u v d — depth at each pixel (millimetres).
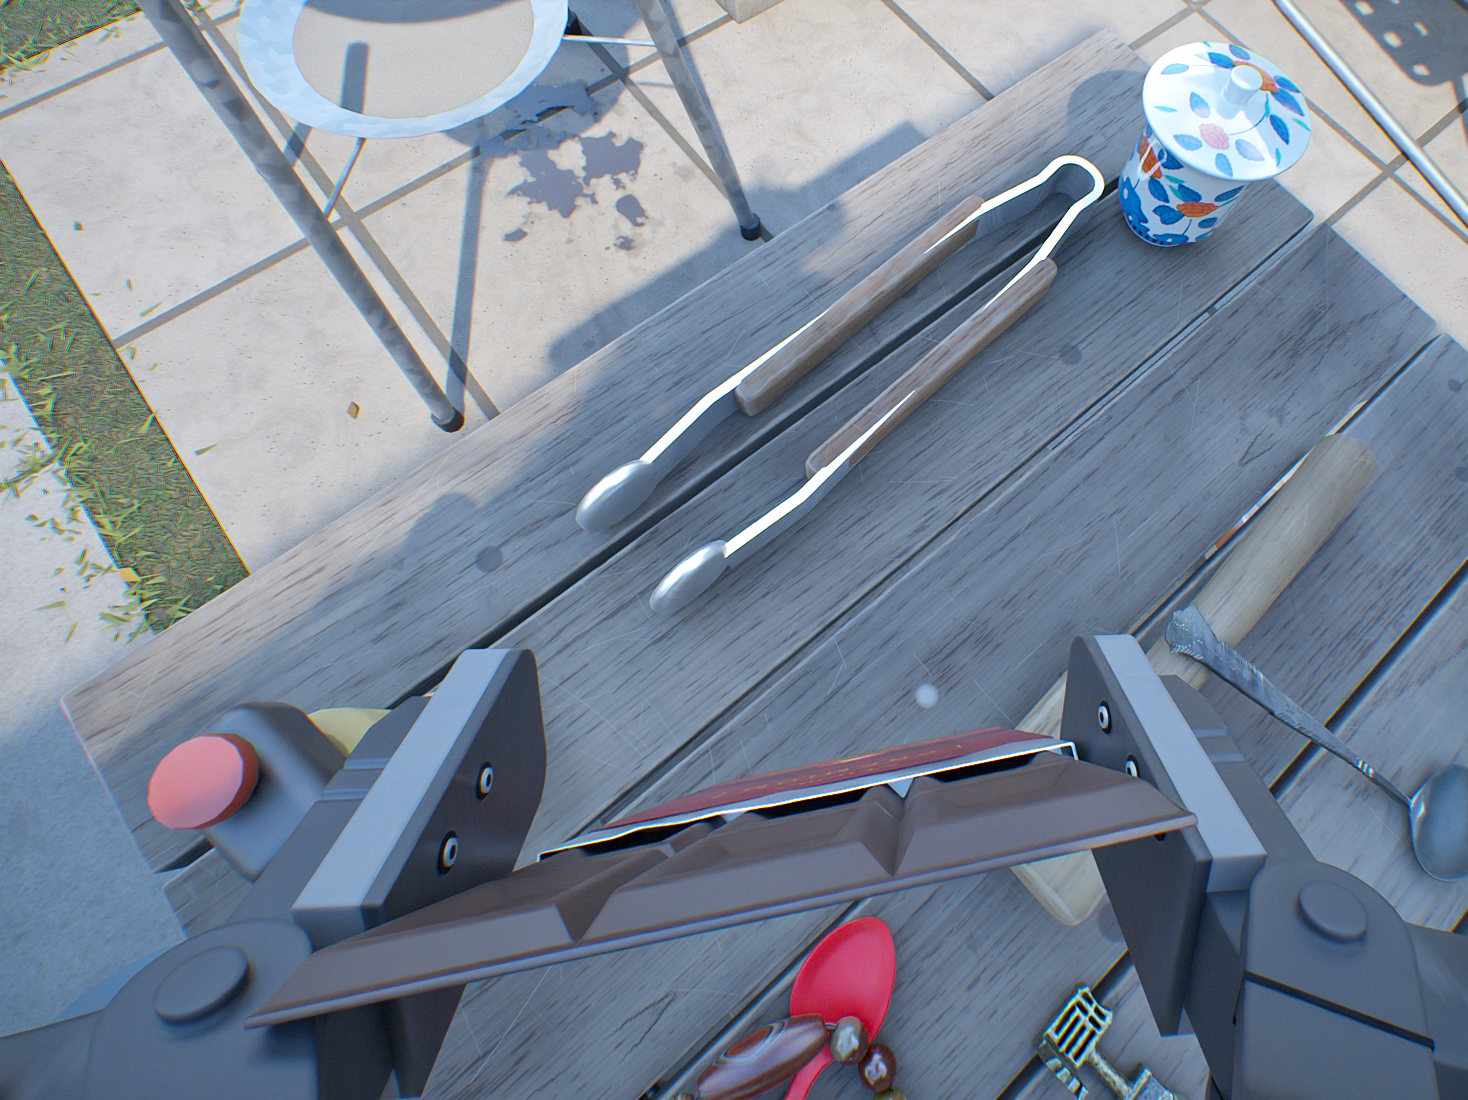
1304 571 395
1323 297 454
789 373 385
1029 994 321
